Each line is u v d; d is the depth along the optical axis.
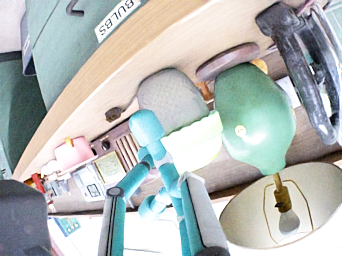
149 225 1.454
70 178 1.466
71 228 1.983
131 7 0.216
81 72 0.249
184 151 0.263
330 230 0.261
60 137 0.382
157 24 0.177
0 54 0.936
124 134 0.603
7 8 0.660
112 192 0.143
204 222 0.084
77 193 1.475
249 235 0.506
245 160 0.375
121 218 0.123
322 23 0.200
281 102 0.322
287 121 0.325
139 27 0.187
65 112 0.293
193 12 0.157
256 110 0.323
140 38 0.190
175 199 0.152
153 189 1.005
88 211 1.462
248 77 0.343
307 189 0.488
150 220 0.191
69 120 0.301
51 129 0.335
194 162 0.274
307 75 0.183
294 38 0.182
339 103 0.214
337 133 0.204
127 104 0.419
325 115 0.185
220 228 0.084
